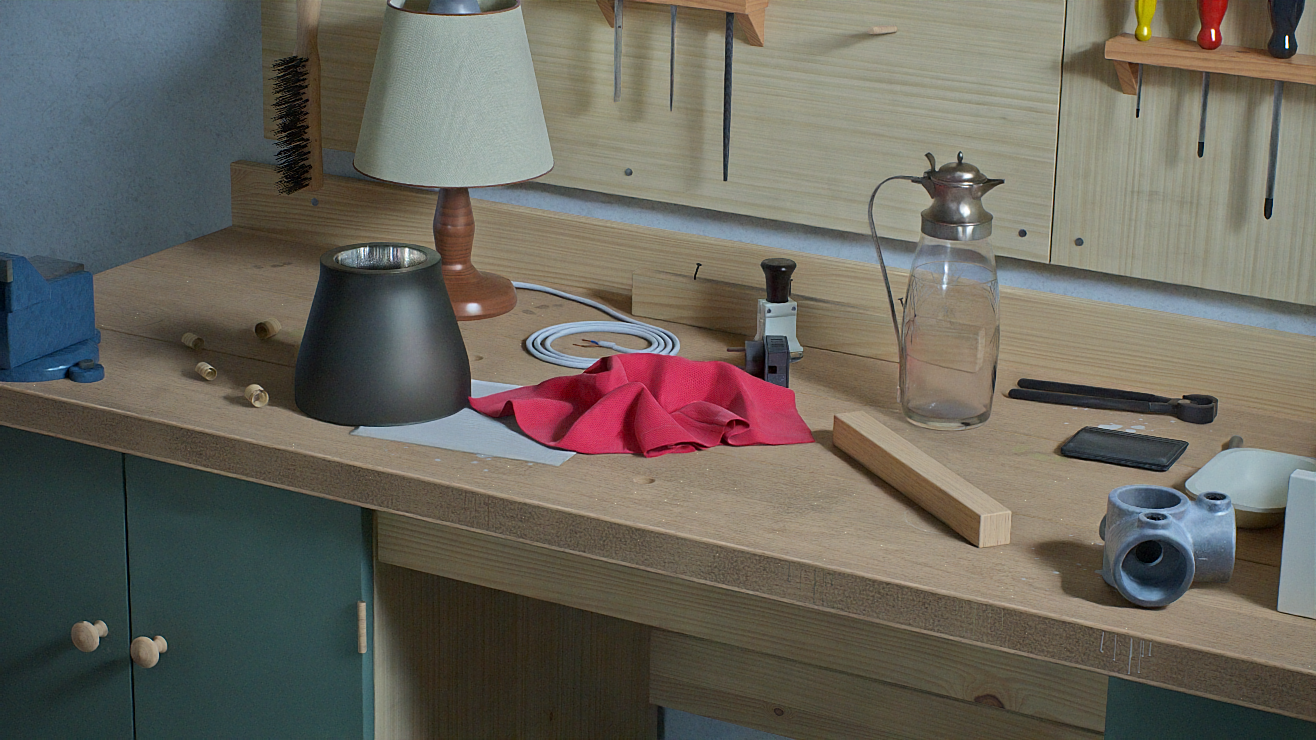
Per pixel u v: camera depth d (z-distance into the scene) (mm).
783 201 3007
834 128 2956
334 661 2708
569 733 3077
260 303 3076
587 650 3082
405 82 2945
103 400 2760
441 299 2724
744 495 2548
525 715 2985
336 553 2672
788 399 2779
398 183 2954
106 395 2774
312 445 2650
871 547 2435
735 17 2978
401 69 2947
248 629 2750
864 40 2913
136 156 3447
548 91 3112
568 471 2598
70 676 2882
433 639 2797
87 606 2845
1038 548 2440
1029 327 2908
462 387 2741
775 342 2849
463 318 3027
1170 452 2647
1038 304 2897
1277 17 2656
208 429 2686
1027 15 2821
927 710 3057
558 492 2546
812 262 3010
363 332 2686
